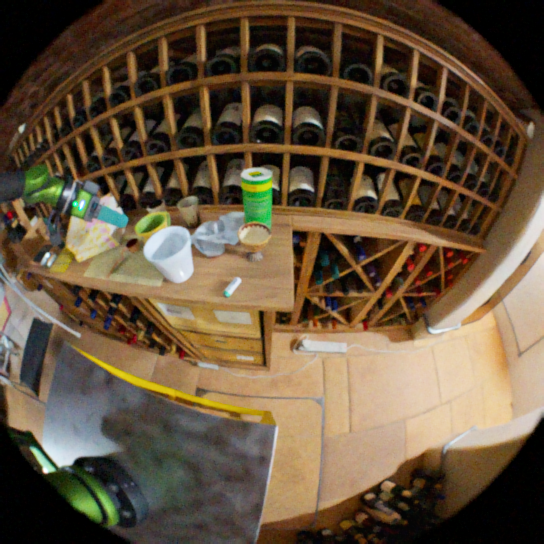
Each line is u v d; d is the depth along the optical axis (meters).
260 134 0.430
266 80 0.331
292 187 0.550
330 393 0.949
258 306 0.395
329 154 0.442
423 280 0.776
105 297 0.592
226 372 1.040
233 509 0.121
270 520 0.371
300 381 1.009
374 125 0.401
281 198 0.607
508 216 0.373
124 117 0.544
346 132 0.388
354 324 1.127
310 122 0.385
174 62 0.310
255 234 0.461
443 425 0.629
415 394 0.854
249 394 0.957
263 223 0.466
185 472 0.165
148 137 0.430
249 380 1.013
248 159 0.479
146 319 0.714
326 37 0.313
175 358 1.072
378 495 0.394
